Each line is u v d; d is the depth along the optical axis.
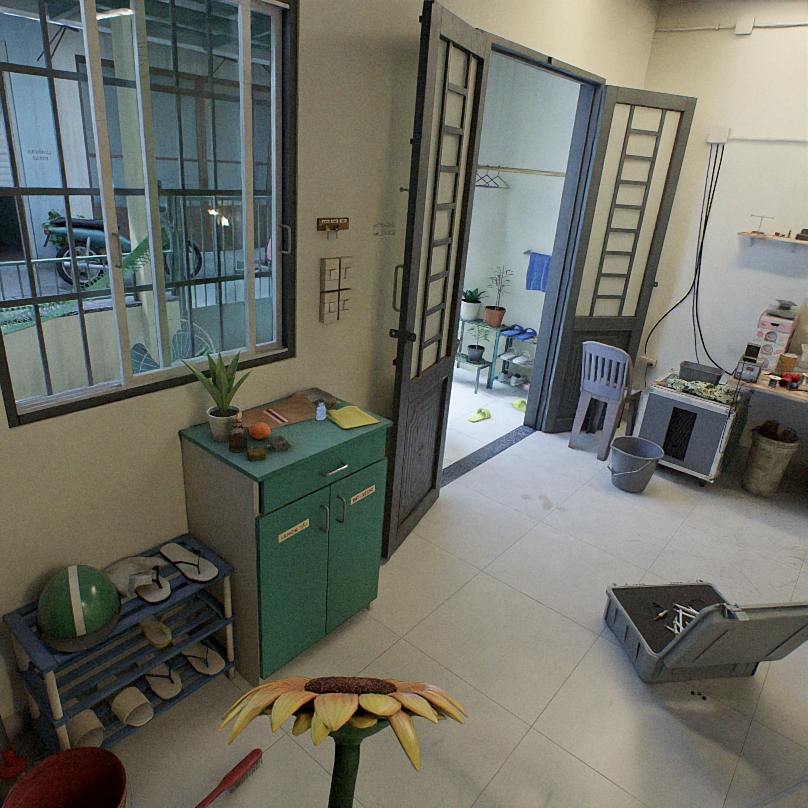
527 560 2.937
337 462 2.012
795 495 3.779
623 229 3.877
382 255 2.496
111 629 1.658
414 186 2.187
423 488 3.143
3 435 1.561
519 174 4.732
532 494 3.535
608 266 3.976
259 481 1.746
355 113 2.148
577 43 3.176
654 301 4.312
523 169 4.290
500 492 3.528
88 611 1.621
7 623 1.660
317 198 2.134
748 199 3.775
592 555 3.017
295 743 1.931
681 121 3.686
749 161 3.718
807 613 1.943
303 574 2.056
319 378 2.431
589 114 3.578
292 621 2.090
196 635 1.942
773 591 2.856
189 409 1.989
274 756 1.883
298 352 2.295
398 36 2.191
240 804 1.735
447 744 1.972
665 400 3.695
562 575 2.849
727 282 3.974
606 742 2.024
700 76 3.769
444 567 2.836
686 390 3.687
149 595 1.787
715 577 2.925
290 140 1.982
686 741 2.050
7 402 1.553
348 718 0.808
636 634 2.303
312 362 2.371
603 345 3.742
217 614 2.046
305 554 2.031
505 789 1.843
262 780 1.808
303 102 1.963
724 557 3.088
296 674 2.188
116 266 1.666
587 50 3.280
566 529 3.218
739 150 3.738
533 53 2.854
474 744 1.980
